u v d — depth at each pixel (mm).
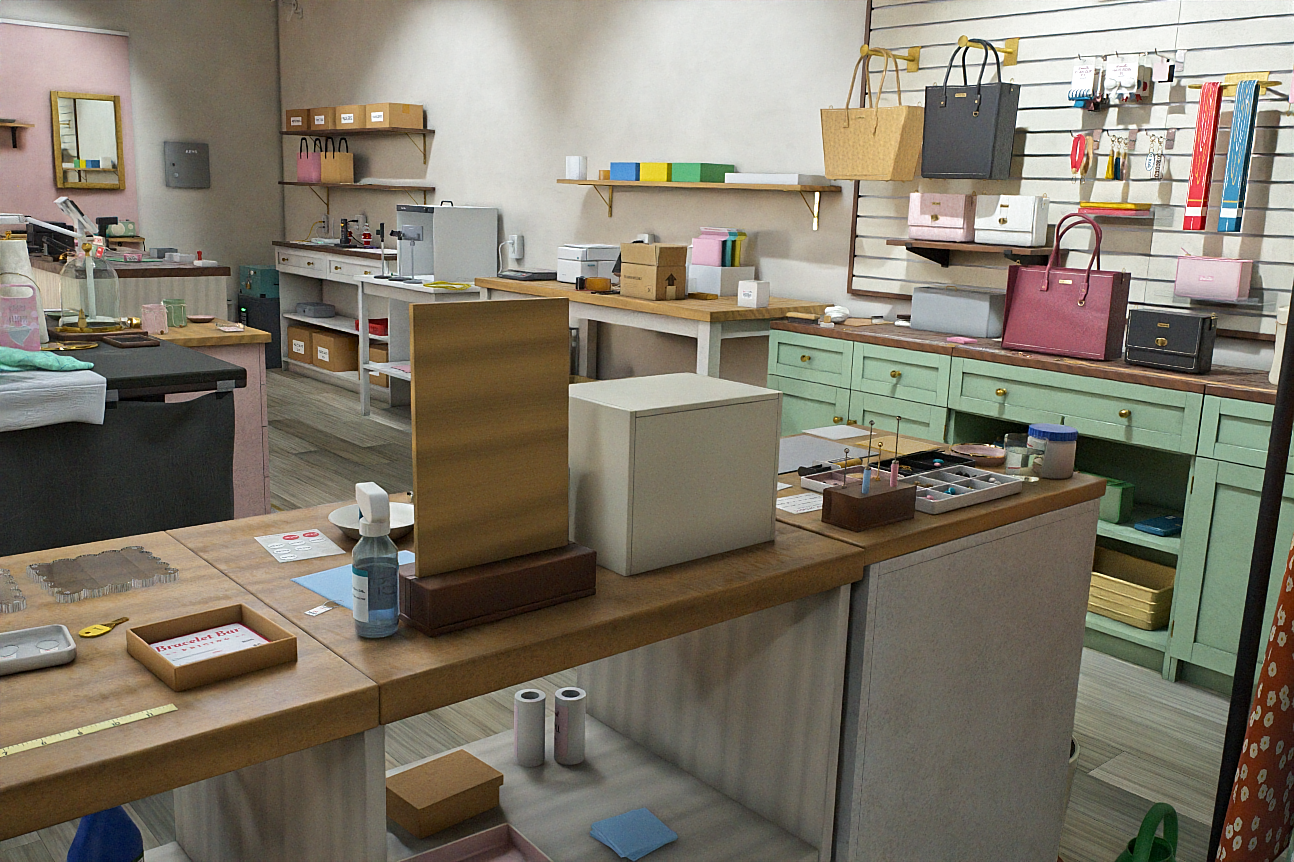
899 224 4267
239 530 1373
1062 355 3543
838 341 4004
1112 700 3108
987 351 3578
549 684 3089
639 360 5526
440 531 1099
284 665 996
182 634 1044
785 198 4704
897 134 3903
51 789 804
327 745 1040
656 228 5327
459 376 1086
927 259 4190
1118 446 3723
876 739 1491
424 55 6706
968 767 1661
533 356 1140
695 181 4768
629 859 1422
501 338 1111
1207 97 3273
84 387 2339
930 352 3718
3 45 7041
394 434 6094
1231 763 1630
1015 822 1787
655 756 1683
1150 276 3571
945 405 3695
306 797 1091
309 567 1251
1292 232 3249
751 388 1385
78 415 2345
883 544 1424
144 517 2486
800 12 4537
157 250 5502
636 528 1252
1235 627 3079
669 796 1573
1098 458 3780
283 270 7740
